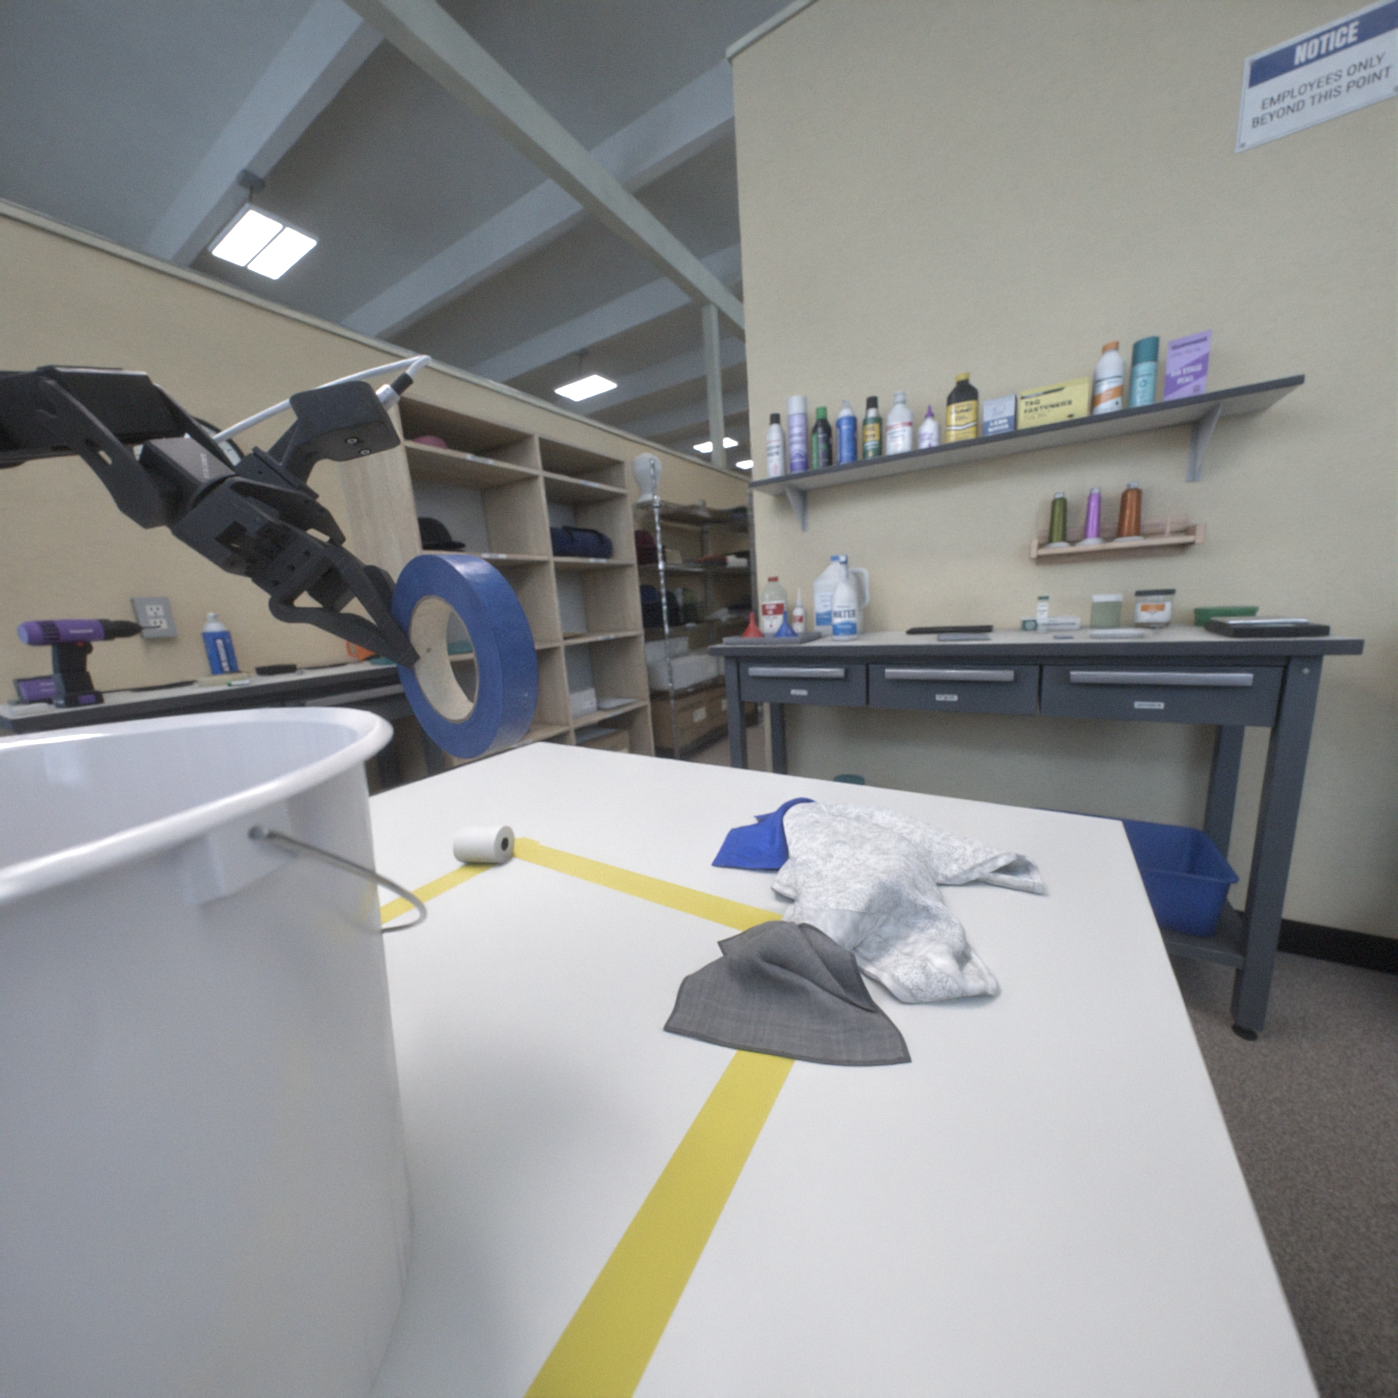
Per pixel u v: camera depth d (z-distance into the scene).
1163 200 1.236
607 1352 0.216
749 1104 0.318
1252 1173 0.895
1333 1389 0.656
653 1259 0.246
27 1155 0.114
